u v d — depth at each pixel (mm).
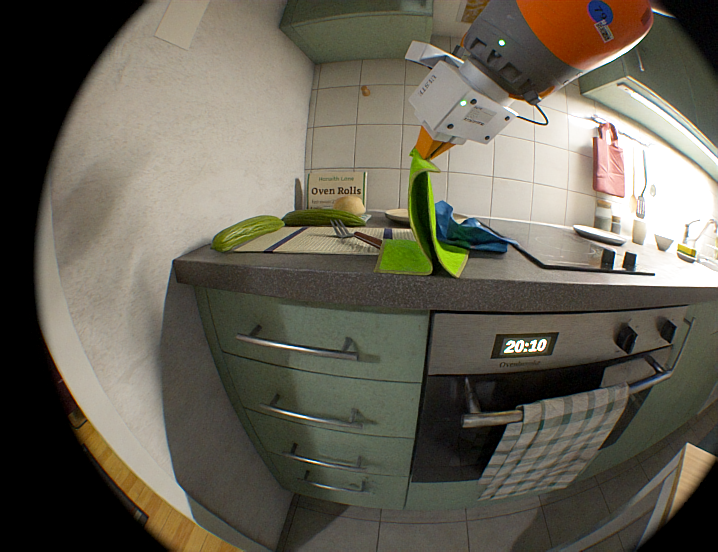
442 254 349
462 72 198
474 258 380
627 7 56
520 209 863
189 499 187
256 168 551
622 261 405
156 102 192
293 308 363
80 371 87
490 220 778
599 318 325
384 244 352
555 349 341
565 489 616
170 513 293
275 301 362
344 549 448
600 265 362
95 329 135
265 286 312
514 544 431
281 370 400
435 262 352
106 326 157
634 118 674
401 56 702
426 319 359
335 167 849
